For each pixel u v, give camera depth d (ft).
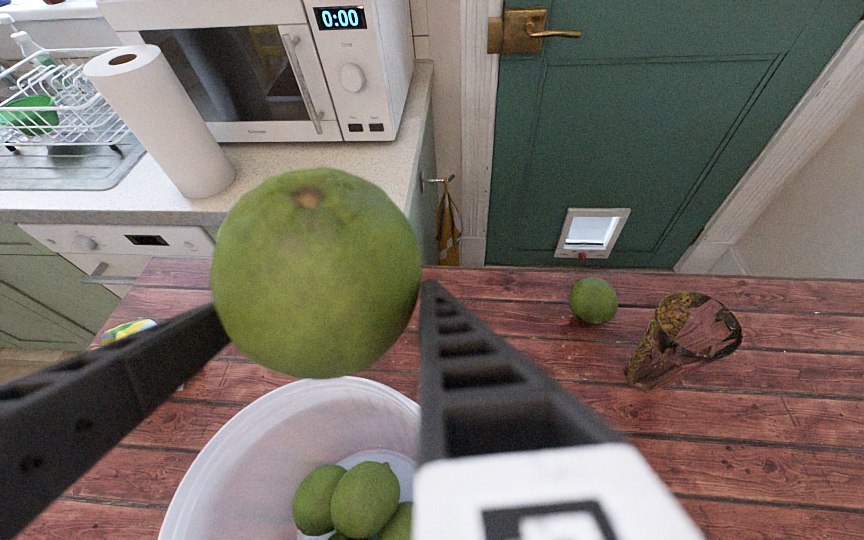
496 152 4.057
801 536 1.238
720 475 1.357
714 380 1.565
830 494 1.303
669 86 3.382
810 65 3.123
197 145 2.130
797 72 3.175
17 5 3.185
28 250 2.952
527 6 2.858
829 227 3.583
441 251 3.542
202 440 1.546
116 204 2.356
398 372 1.673
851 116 3.406
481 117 3.660
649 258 5.270
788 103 3.389
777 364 1.590
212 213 2.271
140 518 1.389
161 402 0.275
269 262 0.269
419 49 3.236
